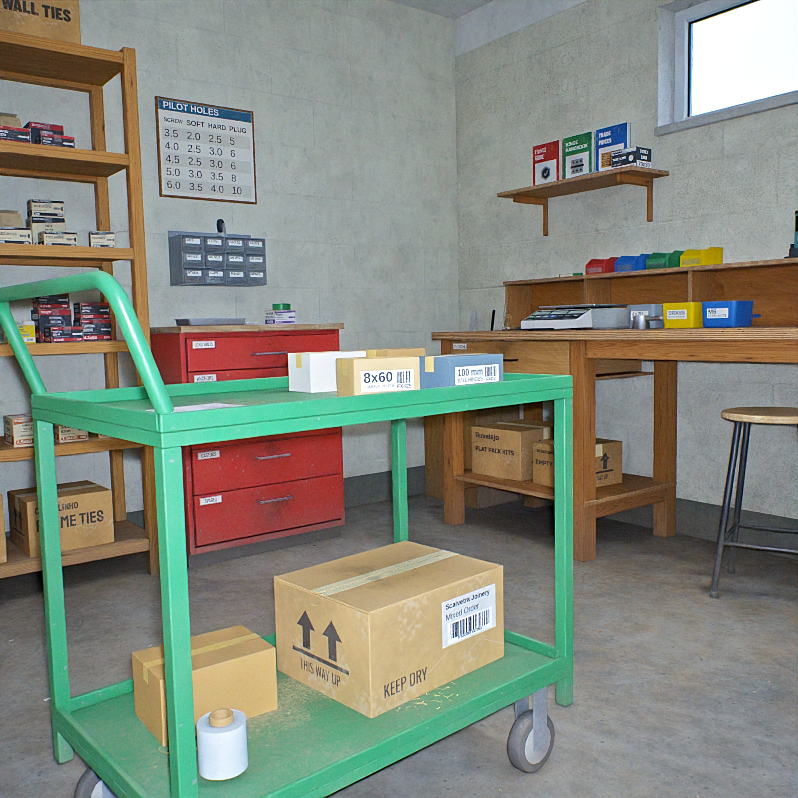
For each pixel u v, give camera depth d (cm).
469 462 405.9
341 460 350.4
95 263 323.5
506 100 409.5
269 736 139.6
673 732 180.6
